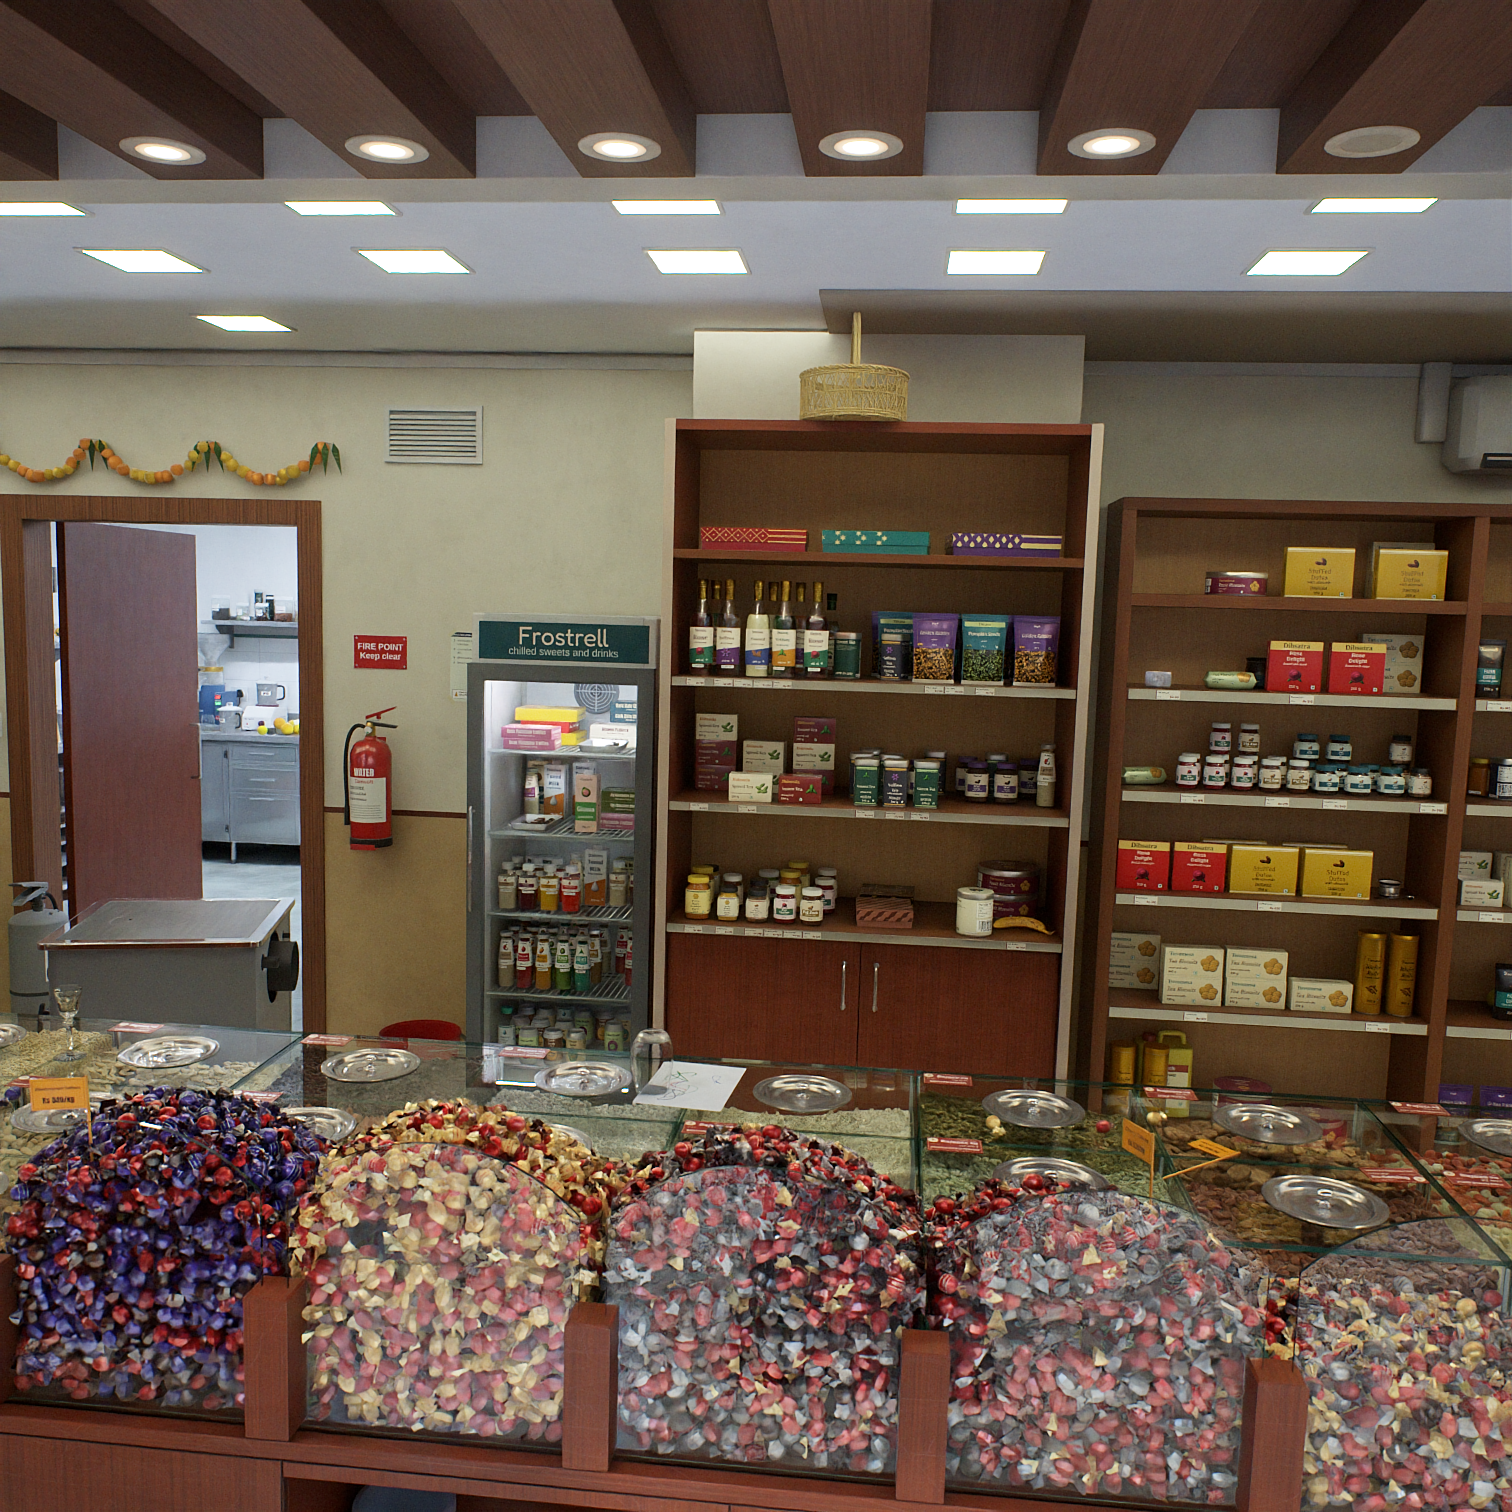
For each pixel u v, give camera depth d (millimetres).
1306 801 4289
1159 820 4658
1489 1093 4440
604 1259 1840
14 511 4978
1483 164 2191
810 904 3924
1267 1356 1713
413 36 2026
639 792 4239
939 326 4018
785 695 4293
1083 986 4671
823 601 4247
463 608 4850
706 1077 2641
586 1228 1807
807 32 1725
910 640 4013
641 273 3533
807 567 4240
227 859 9194
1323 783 4347
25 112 2347
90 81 1961
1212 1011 4399
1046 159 2183
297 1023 5742
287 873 8793
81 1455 1817
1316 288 3491
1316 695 4247
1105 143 2090
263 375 4832
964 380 4140
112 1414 1832
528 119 2346
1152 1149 1905
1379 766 4434
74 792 5338
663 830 3888
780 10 1663
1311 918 4640
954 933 3896
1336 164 2168
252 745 8911
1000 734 4234
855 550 3870
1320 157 2137
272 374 4828
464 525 4816
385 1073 2635
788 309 3913
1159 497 4228
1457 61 1758
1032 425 3654
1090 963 4534
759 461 4219
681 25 1961
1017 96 2195
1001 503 4154
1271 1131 2462
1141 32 1697
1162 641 4589
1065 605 4063
